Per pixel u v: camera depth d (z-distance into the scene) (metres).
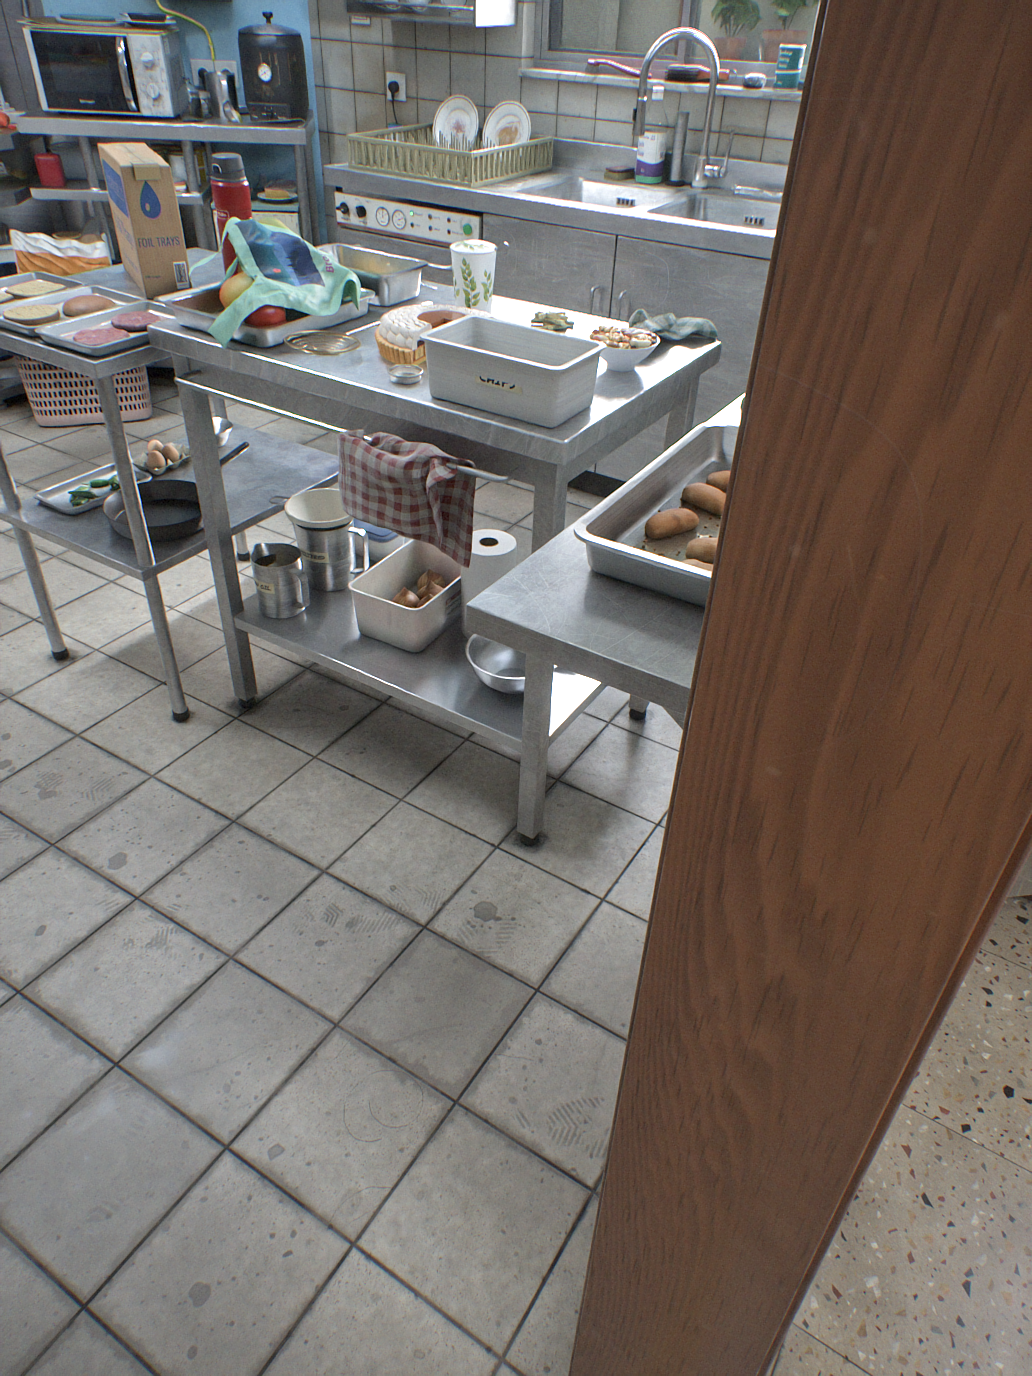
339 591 2.243
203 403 1.861
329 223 4.033
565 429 1.435
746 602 0.439
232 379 1.758
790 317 0.366
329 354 1.636
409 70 3.510
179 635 2.550
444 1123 1.494
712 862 0.534
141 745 2.188
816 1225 0.653
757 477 0.405
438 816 2.034
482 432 1.470
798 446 0.389
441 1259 1.339
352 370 1.613
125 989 1.670
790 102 2.906
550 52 3.286
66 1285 1.303
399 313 1.685
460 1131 1.485
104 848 1.931
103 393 1.786
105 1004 1.645
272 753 2.180
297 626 2.117
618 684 0.747
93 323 1.864
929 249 0.331
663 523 0.880
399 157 3.053
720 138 3.057
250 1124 1.484
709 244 2.630
